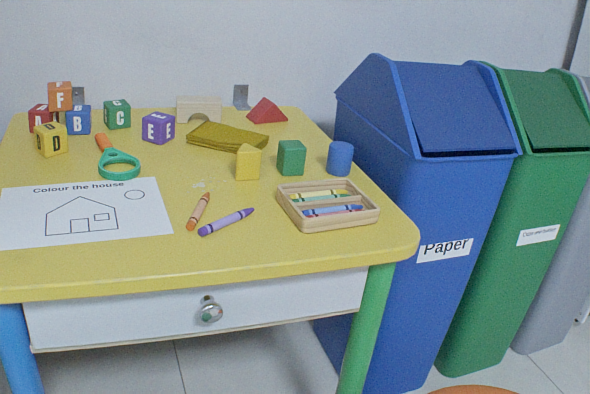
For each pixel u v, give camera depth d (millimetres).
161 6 886
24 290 458
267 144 856
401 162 758
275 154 823
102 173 674
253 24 966
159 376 983
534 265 974
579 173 890
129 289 503
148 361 1015
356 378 751
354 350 728
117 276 498
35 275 475
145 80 936
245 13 950
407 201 768
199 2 909
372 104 829
